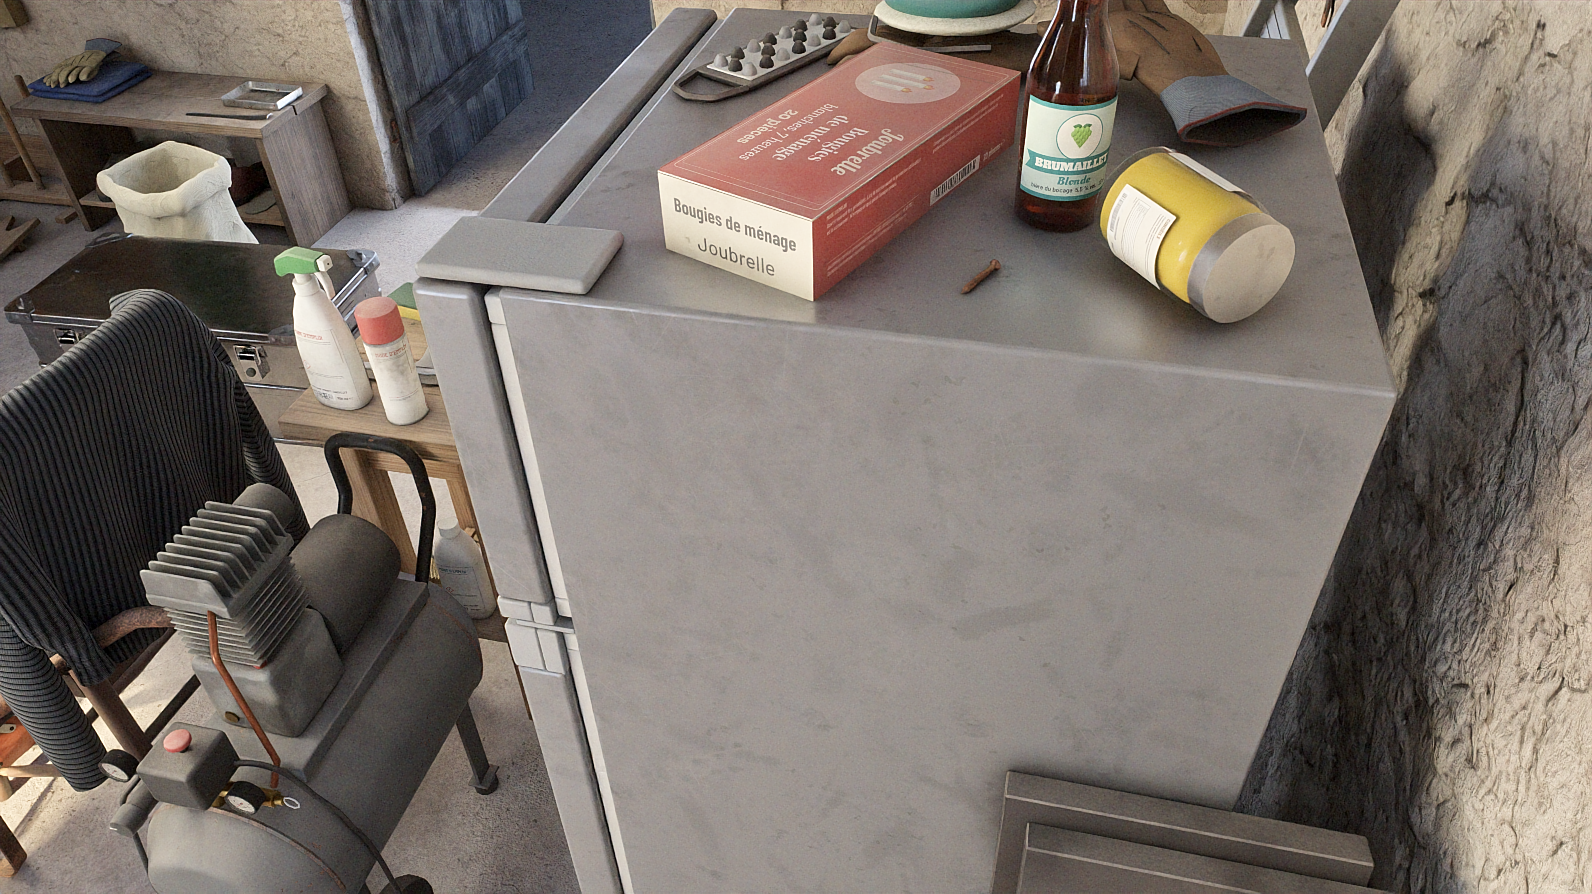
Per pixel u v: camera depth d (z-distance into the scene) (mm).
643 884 1167
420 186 3912
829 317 683
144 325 1675
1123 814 862
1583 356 783
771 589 832
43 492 1551
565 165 859
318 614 1572
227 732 1582
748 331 689
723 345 700
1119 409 661
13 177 4044
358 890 1621
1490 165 958
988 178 821
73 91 3506
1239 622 745
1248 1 2548
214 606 1391
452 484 2248
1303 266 716
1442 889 875
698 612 869
